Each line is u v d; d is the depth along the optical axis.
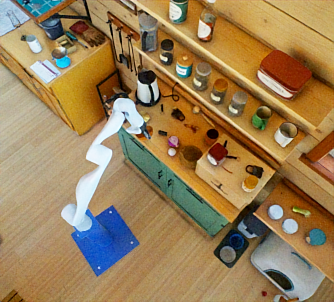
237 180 1.633
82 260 2.469
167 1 1.381
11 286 2.378
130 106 1.529
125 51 2.302
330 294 2.393
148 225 2.597
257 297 2.375
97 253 2.482
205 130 1.976
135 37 2.003
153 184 2.753
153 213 2.641
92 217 1.886
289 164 1.766
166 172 2.090
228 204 1.770
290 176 1.847
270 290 2.398
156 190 2.730
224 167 1.664
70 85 2.342
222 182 1.628
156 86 1.939
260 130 1.481
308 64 1.196
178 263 2.471
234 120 1.502
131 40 2.113
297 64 1.134
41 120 3.016
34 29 2.359
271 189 2.140
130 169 2.811
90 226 1.851
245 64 1.233
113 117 1.486
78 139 2.934
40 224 2.585
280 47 1.237
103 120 3.028
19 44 2.292
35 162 2.825
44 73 2.175
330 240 1.775
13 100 3.110
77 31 2.304
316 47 1.120
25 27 2.366
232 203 1.758
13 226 2.574
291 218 1.826
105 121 3.024
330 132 1.361
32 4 2.047
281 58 1.145
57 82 2.211
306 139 1.509
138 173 2.796
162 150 1.910
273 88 1.161
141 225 2.596
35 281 2.397
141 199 2.692
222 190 1.722
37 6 2.038
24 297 2.347
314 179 1.692
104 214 2.618
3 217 2.605
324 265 1.716
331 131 1.352
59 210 2.638
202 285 2.405
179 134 1.960
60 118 2.901
